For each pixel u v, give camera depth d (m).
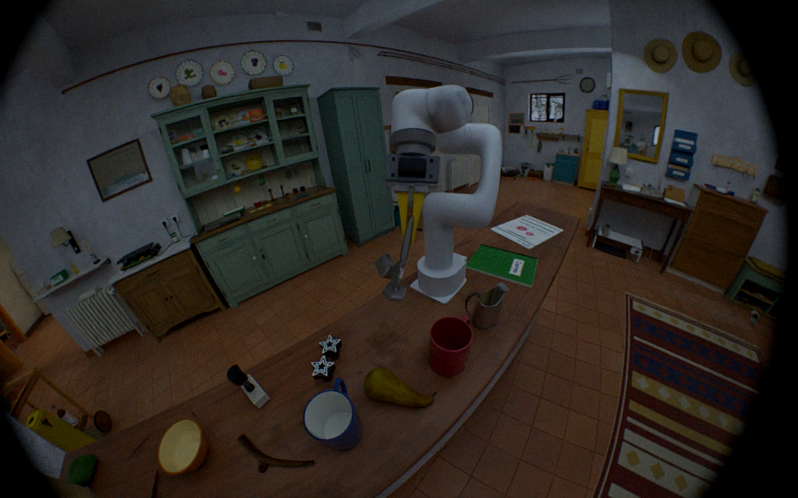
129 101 1.166
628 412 0.661
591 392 0.867
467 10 2.066
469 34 2.854
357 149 2.436
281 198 2.375
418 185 0.329
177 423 0.258
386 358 0.440
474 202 0.436
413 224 0.334
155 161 1.526
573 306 1.475
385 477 0.237
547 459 0.666
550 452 0.690
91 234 1.237
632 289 1.401
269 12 1.607
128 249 1.542
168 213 1.754
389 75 2.819
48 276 0.927
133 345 1.556
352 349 0.471
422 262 0.616
